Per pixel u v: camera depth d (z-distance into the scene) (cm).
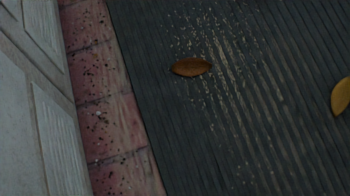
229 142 69.5
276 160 67.3
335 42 72.7
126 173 70.9
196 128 71.1
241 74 73.4
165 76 75.5
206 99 72.7
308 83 70.9
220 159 68.6
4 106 42.2
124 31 80.0
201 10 79.2
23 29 55.3
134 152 72.2
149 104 73.9
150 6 81.1
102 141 73.6
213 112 71.8
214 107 72.1
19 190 39.6
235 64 74.3
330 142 66.9
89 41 81.2
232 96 72.2
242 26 76.6
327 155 66.2
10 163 39.6
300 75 71.7
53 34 67.7
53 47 65.1
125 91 76.5
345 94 68.8
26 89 50.3
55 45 66.9
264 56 73.9
